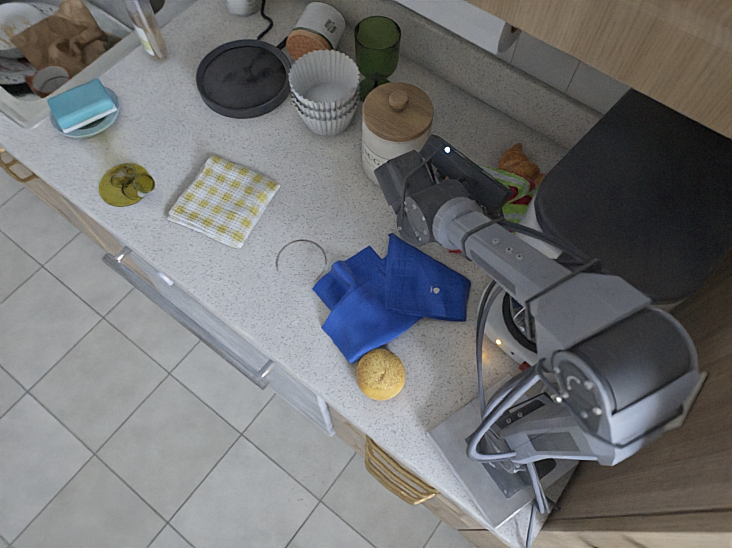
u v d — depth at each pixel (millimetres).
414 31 1042
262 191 963
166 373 1772
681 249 562
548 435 545
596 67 499
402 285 897
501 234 531
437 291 891
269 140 1026
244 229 940
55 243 1959
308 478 1646
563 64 907
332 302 887
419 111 871
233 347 1418
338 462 1665
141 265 1337
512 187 877
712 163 606
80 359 1788
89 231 1658
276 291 902
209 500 1618
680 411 426
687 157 609
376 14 1072
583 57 500
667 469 525
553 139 1025
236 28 1142
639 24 445
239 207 956
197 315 1387
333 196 977
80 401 1732
